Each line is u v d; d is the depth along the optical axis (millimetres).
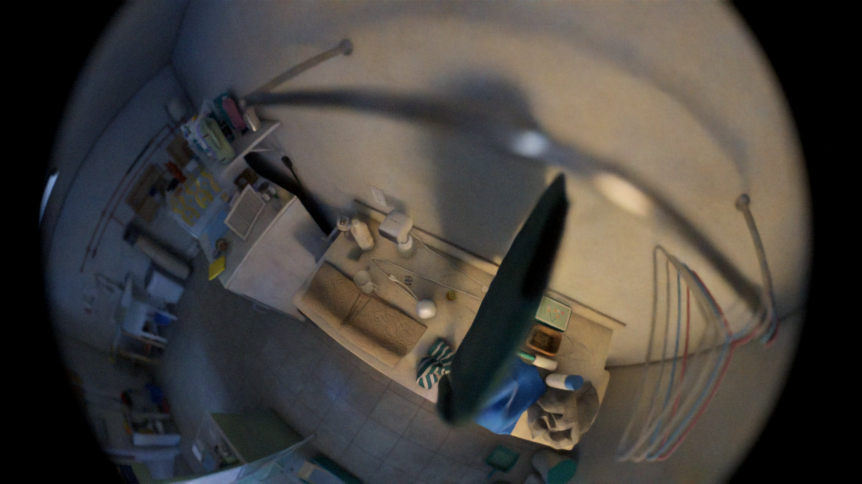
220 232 1093
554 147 123
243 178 1260
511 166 490
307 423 1272
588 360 721
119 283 860
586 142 333
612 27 140
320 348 1629
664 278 409
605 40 166
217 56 541
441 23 279
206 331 1624
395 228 791
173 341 1478
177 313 1695
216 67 627
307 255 1500
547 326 818
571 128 331
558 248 194
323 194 1306
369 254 1046
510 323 196
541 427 557
